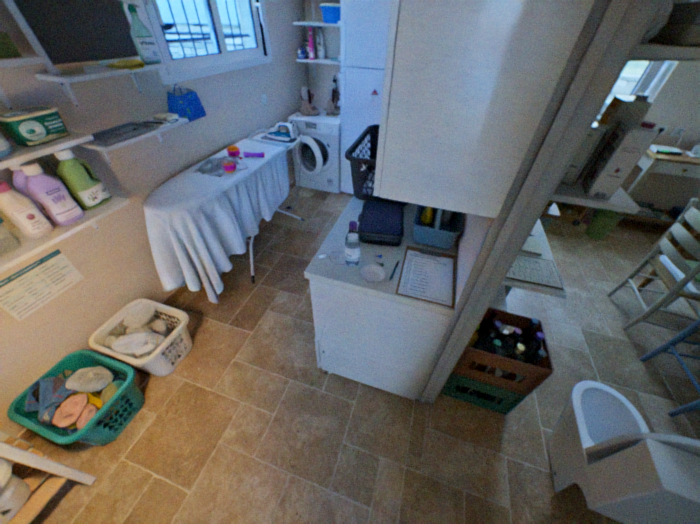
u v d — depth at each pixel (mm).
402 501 1284
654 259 1984
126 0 1280
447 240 1267
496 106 601
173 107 1708
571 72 551
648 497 881
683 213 1770
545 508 1281
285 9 2622
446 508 1270
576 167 781
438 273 1179
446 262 1233
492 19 519
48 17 1151
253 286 2261
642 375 1783
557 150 640
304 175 3442
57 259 1362
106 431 1355
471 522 1238
